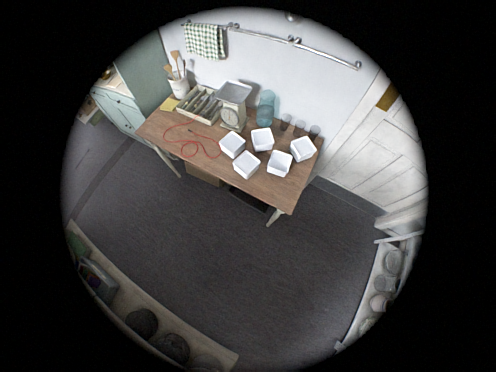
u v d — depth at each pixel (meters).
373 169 1.120
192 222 1.597
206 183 1.747
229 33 0.743
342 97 0.756
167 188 1.727
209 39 0.752
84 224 1.577
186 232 1.563
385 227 1.460
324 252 1.490
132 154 1.890
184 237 1.546
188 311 1.316
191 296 1.361
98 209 1.641
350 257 1.468
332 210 1.635
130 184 1.747
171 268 1.444
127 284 1.282
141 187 1.733
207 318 1.298
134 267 1.439
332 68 0.665
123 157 1.878
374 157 1.033
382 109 0.746
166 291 1.372
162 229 1.572
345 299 1.335
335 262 1.455
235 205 1.658
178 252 1.496
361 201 1.500
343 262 1.453
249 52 0.795
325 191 1.710
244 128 1.054
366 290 1.274
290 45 0.670
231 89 0.885
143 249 1.501
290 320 1.289
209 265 1.457
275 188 0.904
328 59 0.640
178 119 1.089
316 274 1.422
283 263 1.461
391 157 0.955
